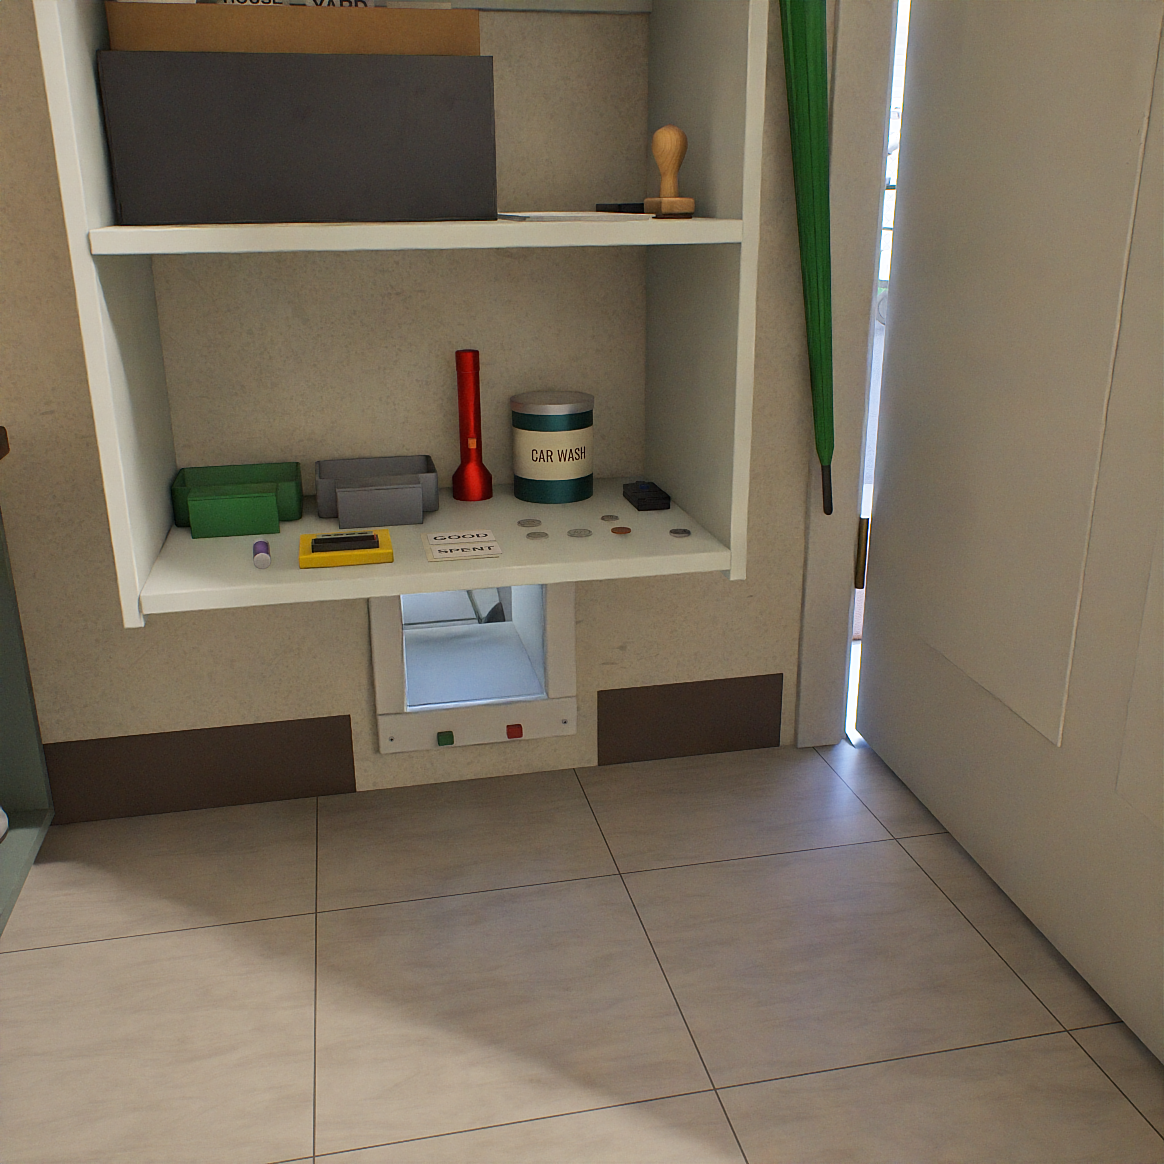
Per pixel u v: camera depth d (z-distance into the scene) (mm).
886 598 1327
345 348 1181
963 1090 885
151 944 1069
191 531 1063
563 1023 961
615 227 904
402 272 1169
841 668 1408
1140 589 877
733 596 1362
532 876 1169
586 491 1188
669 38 1078
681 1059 920
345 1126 857
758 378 1283
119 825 1273
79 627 1214
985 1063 912
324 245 864
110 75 893
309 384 1185
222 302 1143
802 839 1231
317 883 1161
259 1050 934
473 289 1189
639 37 1146
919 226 1190
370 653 1290
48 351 1124
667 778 1362
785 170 1217
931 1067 909
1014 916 1097
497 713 1322
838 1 1165
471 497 1185
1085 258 911
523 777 1368
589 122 1161
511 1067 913
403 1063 919
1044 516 991
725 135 950
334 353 1180
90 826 1272
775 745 1436
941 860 1190
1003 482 1053
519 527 1091
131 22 920
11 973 1031
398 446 1224
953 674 1179
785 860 1192
